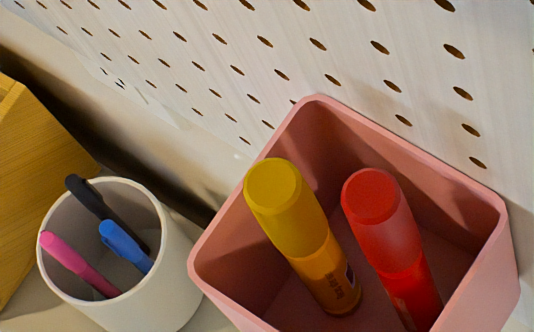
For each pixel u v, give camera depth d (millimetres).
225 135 593
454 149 398
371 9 338
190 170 906
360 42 365
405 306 433
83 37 596
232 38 443
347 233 501
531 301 509
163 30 492
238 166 784
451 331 410
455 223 464
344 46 377
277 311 493
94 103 908
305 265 428
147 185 1114
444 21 313
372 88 395
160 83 580
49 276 867
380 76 380
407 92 378
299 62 419
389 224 360
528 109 330
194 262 416
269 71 451
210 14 434
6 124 868
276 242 408
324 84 423
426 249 494
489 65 320
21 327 962
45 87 982
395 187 359
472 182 411
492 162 386
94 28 565
